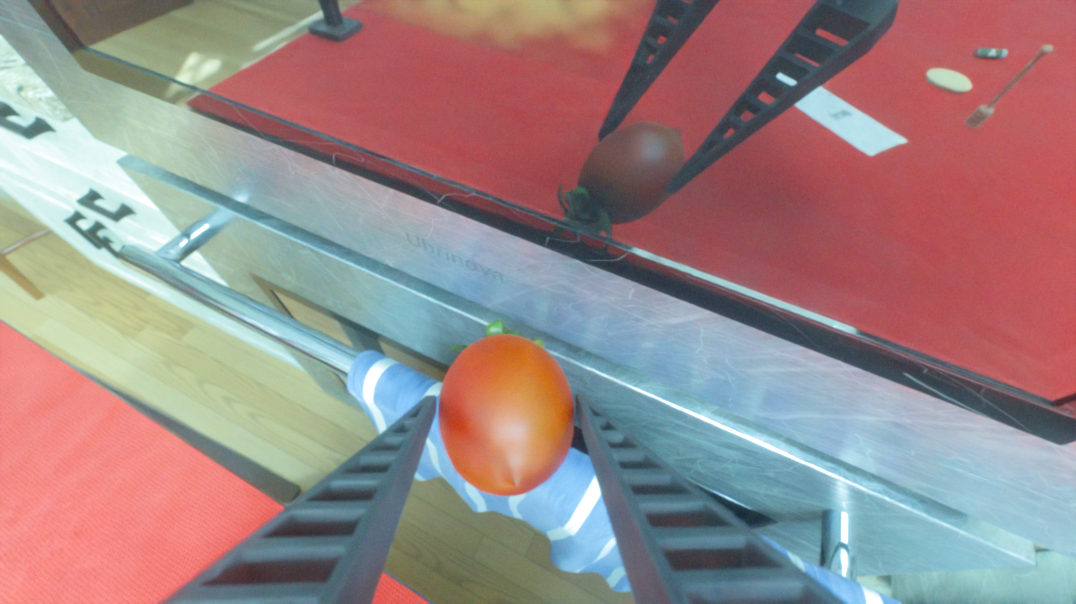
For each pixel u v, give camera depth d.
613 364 0.303
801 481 0.287
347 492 0.106
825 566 0.280
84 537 0.276
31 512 0.283
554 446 0.150
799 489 0.297
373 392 0.328
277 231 0.359
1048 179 0.195
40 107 0.453
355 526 0.095
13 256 1.438
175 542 0.277
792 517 0.336
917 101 0.231
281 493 0.990
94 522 0.282
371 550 0.088
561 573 0.997
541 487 0.305
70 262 1.436
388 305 0.372
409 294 0.336
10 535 0.275
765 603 0.076
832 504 0.293
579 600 0.969
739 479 0.327
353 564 0.078
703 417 0.284
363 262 0.345
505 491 0.150
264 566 0.082
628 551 0.096
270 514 0.289
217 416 1.166
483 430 0.145
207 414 1.168
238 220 0.376
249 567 0.082
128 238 0.907
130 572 0.267
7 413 0.319
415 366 0.817
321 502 0.096
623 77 0.229
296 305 0.538
